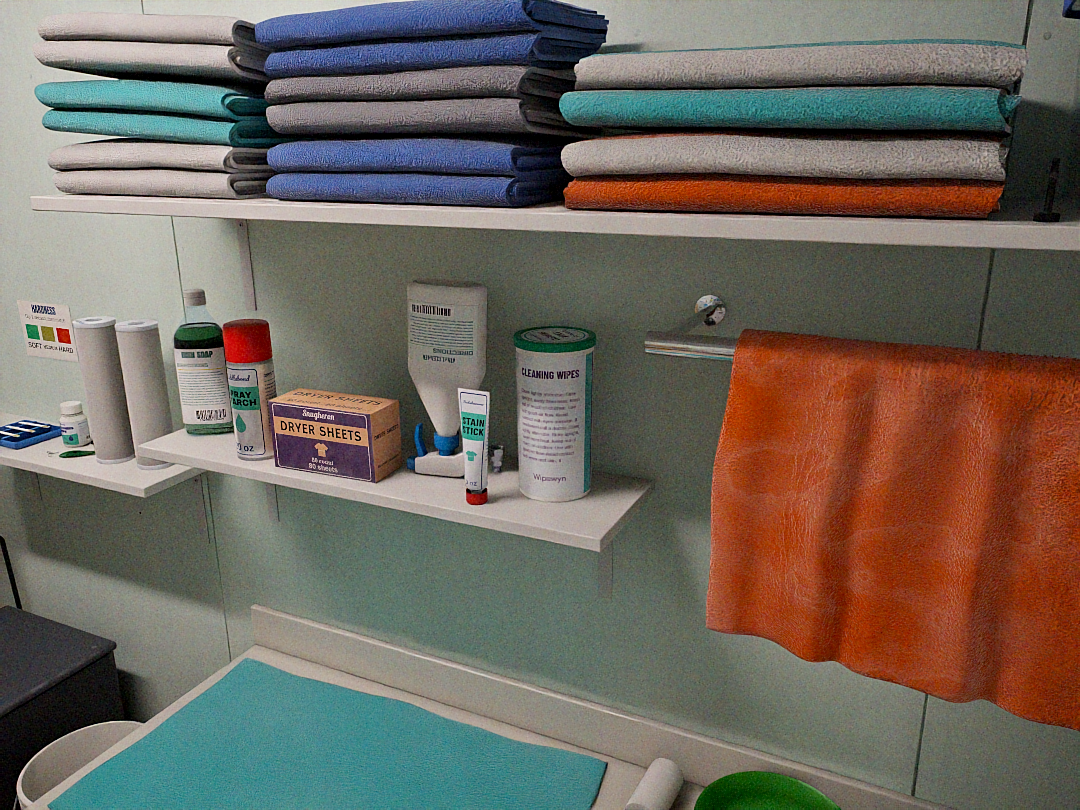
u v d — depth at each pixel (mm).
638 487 1145
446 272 1228
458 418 1151
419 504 1107
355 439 1161
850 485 835
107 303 1568
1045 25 846
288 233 1337
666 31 1004
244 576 1606
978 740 1070
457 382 1117
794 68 704
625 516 1071
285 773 1286
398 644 1475
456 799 1231
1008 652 814
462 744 1340
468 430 1075
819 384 823
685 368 1107
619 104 769
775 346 831
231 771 1292
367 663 1499
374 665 1492
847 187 711
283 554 1543
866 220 694
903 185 694
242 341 1204
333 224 1294
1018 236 645
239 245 1384
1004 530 784
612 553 1229
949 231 664
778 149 722
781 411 848
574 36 896
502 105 839
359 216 905
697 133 759
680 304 1087
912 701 1094
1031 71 860
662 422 1142
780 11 945
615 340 1140
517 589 1328
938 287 950
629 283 1109
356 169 938
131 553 1742
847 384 806
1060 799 1045
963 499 796
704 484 1139
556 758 1307
